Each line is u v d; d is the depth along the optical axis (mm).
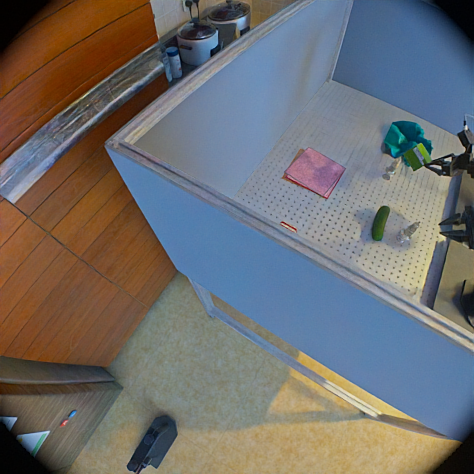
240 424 1393
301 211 1005
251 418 1408
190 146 605
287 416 1413
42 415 792
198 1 1425
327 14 914
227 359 1553
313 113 1268
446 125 1224
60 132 616
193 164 656
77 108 593
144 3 609
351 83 1360
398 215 1005
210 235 435
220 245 445
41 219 665
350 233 963
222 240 421
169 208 446
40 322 817
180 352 1567
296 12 662
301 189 1053
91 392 1066
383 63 1186
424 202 1033
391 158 1140
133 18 609
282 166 1107
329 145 1168
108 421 1379
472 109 1084
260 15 1987
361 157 1138
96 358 1265
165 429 1270
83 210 788
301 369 1334
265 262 389
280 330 705
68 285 871
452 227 939
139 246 1168
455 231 790
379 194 1047
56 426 905
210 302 1359
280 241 322
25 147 522
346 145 1170
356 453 1314
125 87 704
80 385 1041
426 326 275
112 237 974
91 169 744
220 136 704
